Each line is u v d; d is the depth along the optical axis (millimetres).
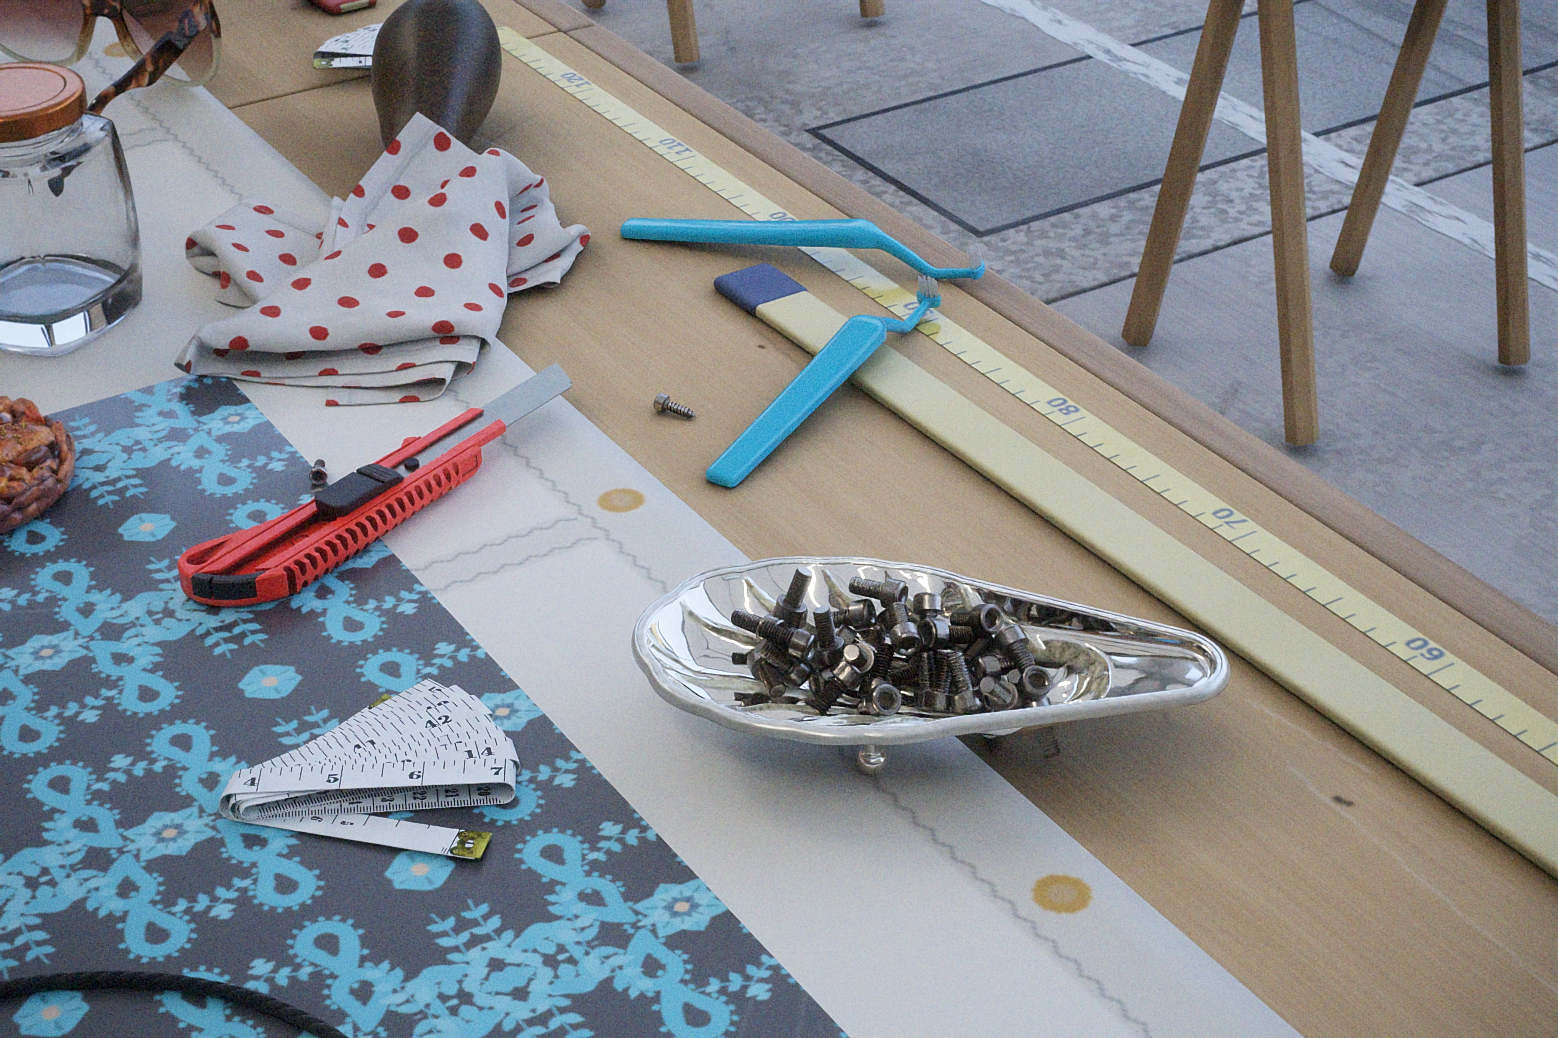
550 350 1047
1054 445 978
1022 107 3278
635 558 912
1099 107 3276
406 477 933
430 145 1158
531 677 850
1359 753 812
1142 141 3184
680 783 801
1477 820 778
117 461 969
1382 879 759
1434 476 2494
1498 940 736
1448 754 801
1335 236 2951
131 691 842
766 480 958
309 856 769
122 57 1319
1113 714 776
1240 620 865
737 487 954
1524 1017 709
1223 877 761
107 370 1034
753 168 1198
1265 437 2560
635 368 1033
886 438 984
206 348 1024
